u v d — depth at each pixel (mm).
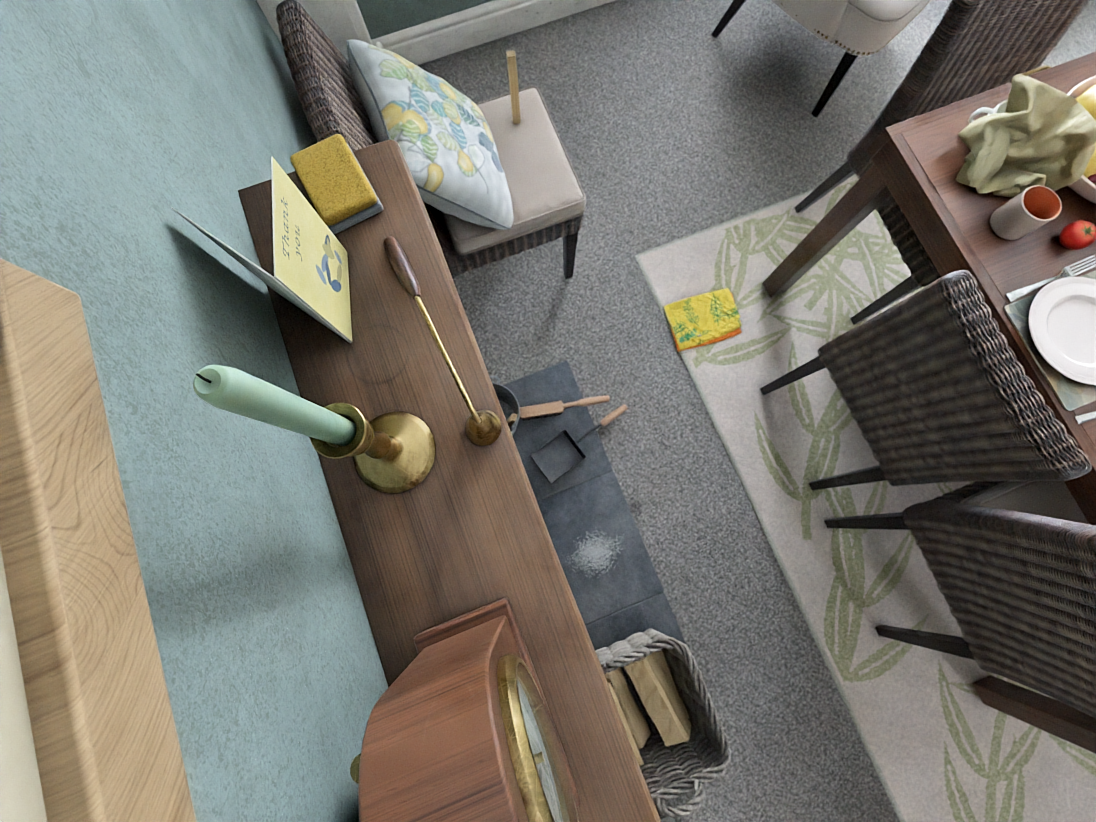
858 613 1627
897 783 1529
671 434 1750
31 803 155
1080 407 993
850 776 1537
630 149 1978
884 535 1676
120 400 273
